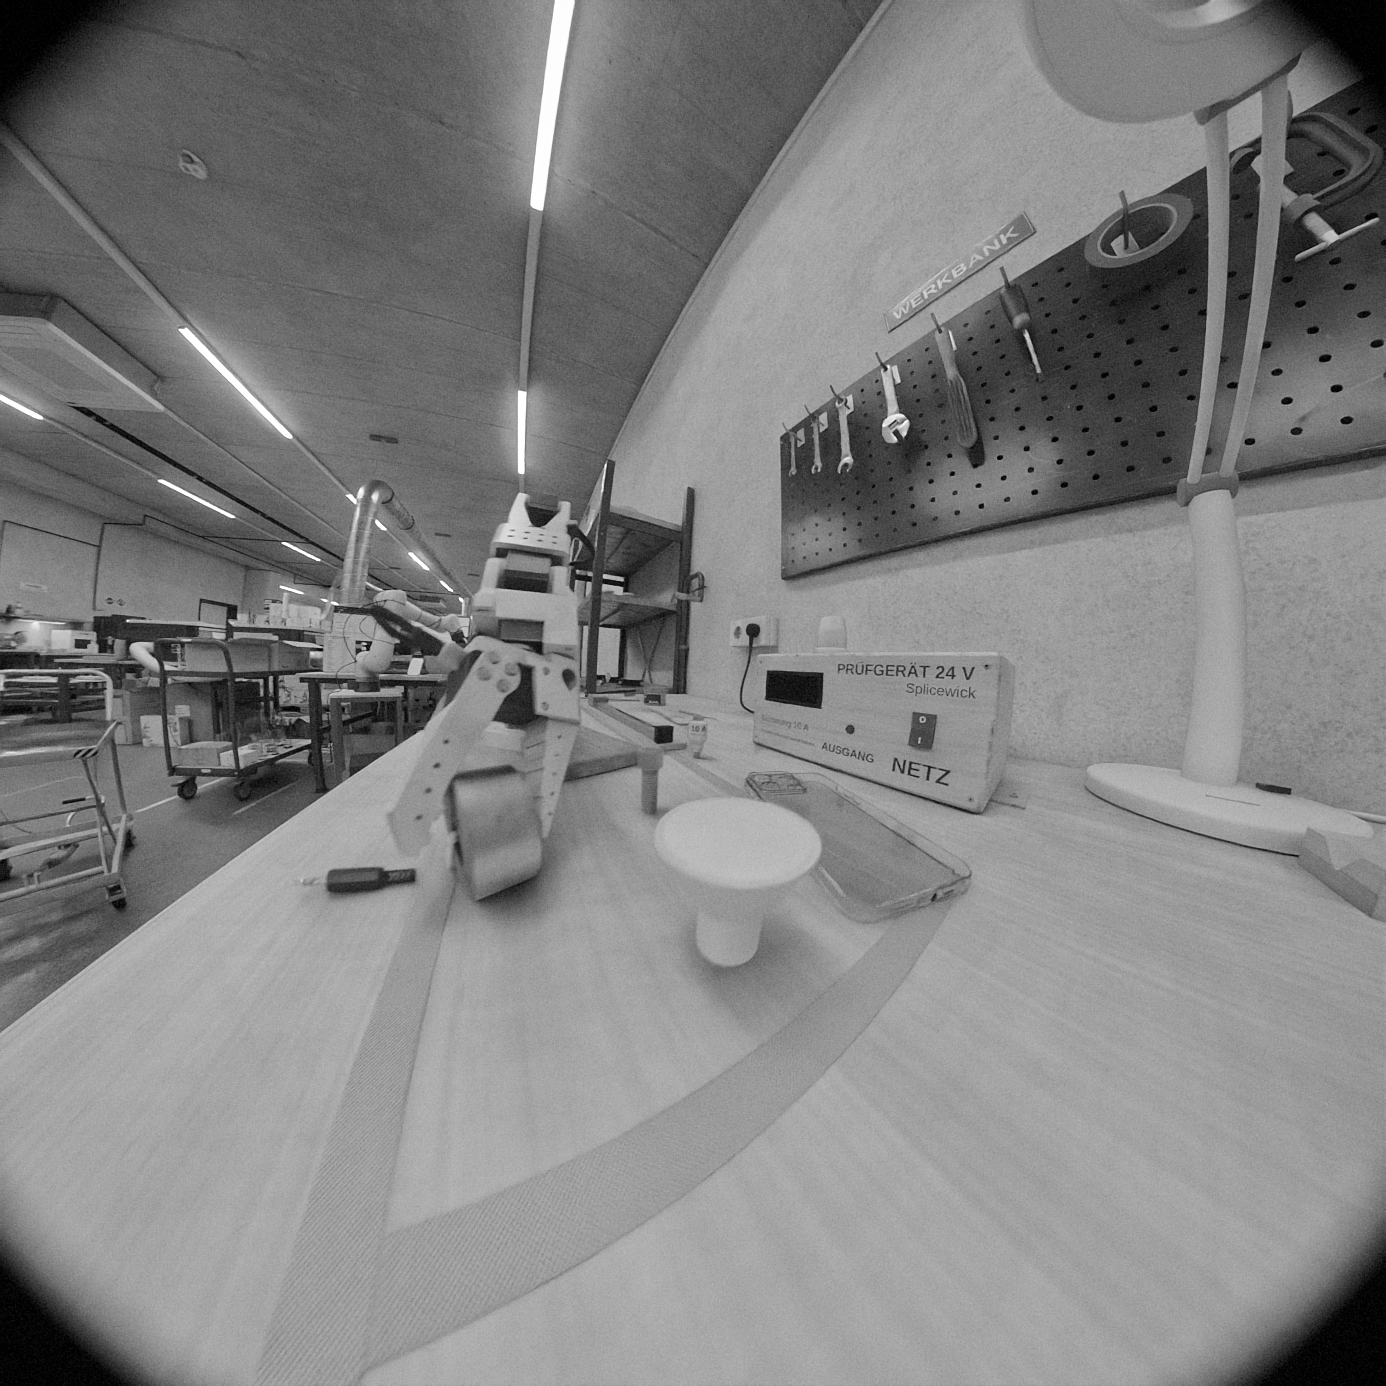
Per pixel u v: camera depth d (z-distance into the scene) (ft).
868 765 0.857
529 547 0.576
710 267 3.620
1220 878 0.195
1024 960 0.212
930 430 1.303
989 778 0.573
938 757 0.676
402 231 2.317
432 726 0.345
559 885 0.379
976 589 1.249
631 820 0.602
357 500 6.500
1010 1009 0.167
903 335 1.354
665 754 1.117
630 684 3.938
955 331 1.051
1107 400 0.612
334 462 7.704
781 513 2.425
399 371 5.088
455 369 5.488
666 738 1.184
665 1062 0.167
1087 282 0.513
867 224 1.324
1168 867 0.261
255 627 5.636
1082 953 0.193
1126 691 0.718
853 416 1.732
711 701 3.165
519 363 5.705
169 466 4.649
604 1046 0.176
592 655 3.347
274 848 0.278
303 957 0.165
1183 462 0.461
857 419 1.708
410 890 0.302
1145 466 0.564
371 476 9.093
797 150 1.678
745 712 2.421
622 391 6.989
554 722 0.492
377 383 5.222
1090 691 0.832
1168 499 0.543
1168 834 0.339
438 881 0.332
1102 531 0.757
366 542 6.901
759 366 2.681
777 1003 0.222
